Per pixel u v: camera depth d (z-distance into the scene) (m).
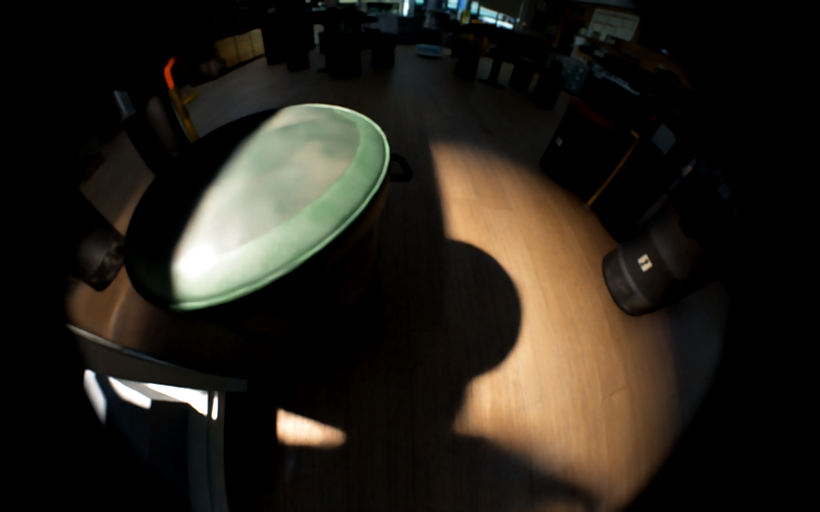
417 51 3.008
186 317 0.117
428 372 0.480
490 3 3.629
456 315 0.568
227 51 2.502
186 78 2.801
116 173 0.893
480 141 1.144
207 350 0.432
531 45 1.385
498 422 0.411
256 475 0.285
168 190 0.147
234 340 0.464
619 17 1.707
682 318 0.571
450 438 0.391
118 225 0.612
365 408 0.422
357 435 0.384
